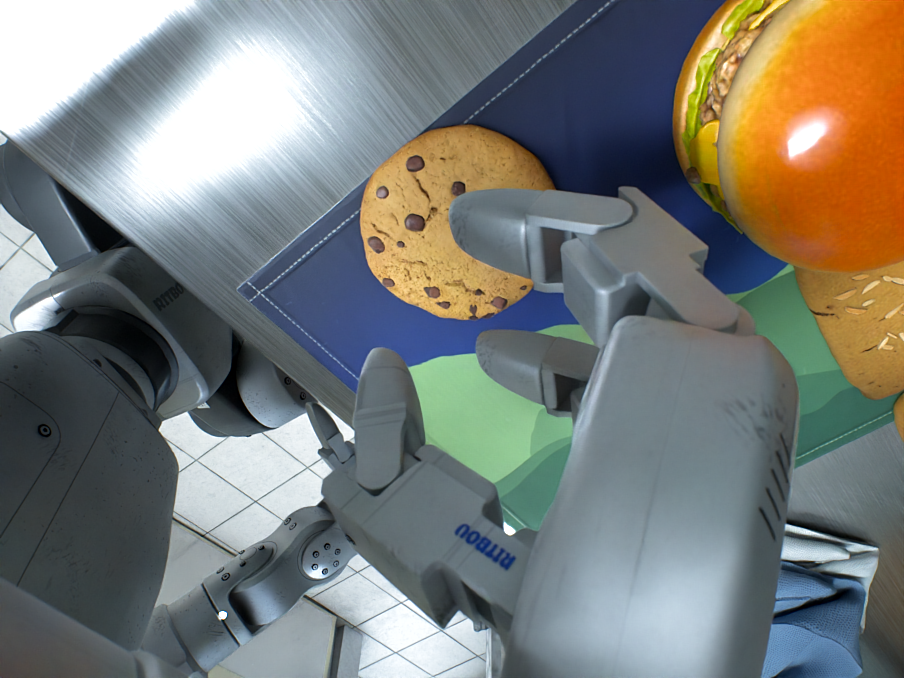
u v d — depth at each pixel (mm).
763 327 302
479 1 223
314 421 498
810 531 382
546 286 175
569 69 235
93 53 229
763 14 198
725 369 108
